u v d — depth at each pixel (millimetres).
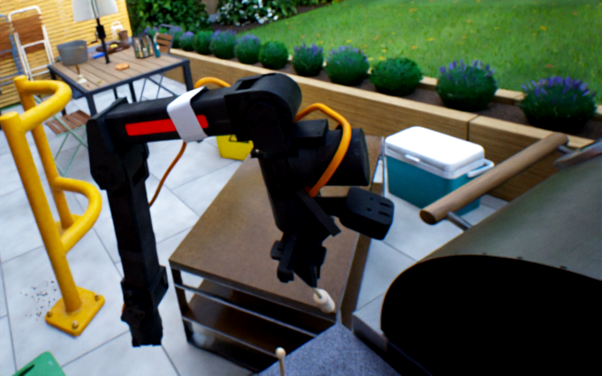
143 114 532
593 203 454
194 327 1776
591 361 377
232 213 1758
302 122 471
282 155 457
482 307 459
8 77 5685
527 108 2003
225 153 3088
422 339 554
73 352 1789
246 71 3807
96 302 1987
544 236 428
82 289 2091
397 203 2235
